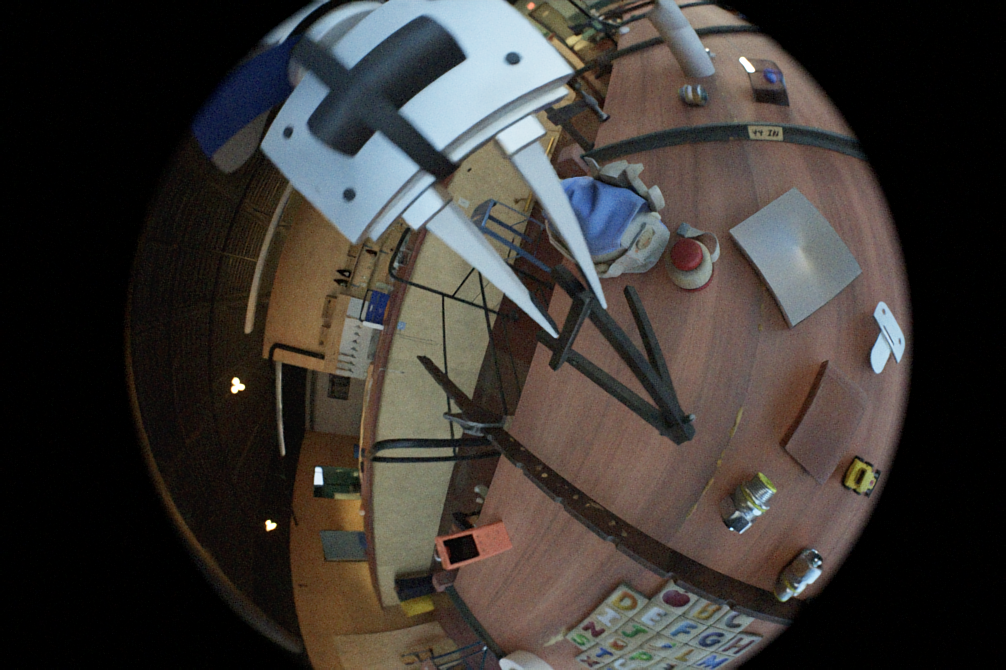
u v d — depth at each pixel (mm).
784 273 127
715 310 206
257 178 1407
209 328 1070
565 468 317
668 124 259
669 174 265
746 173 161
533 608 250
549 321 135
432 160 62
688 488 181
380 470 1969
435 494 2466
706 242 220
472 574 401
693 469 185
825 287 83
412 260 1734
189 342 842
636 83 317
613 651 103
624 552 168
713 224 212
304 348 2872
